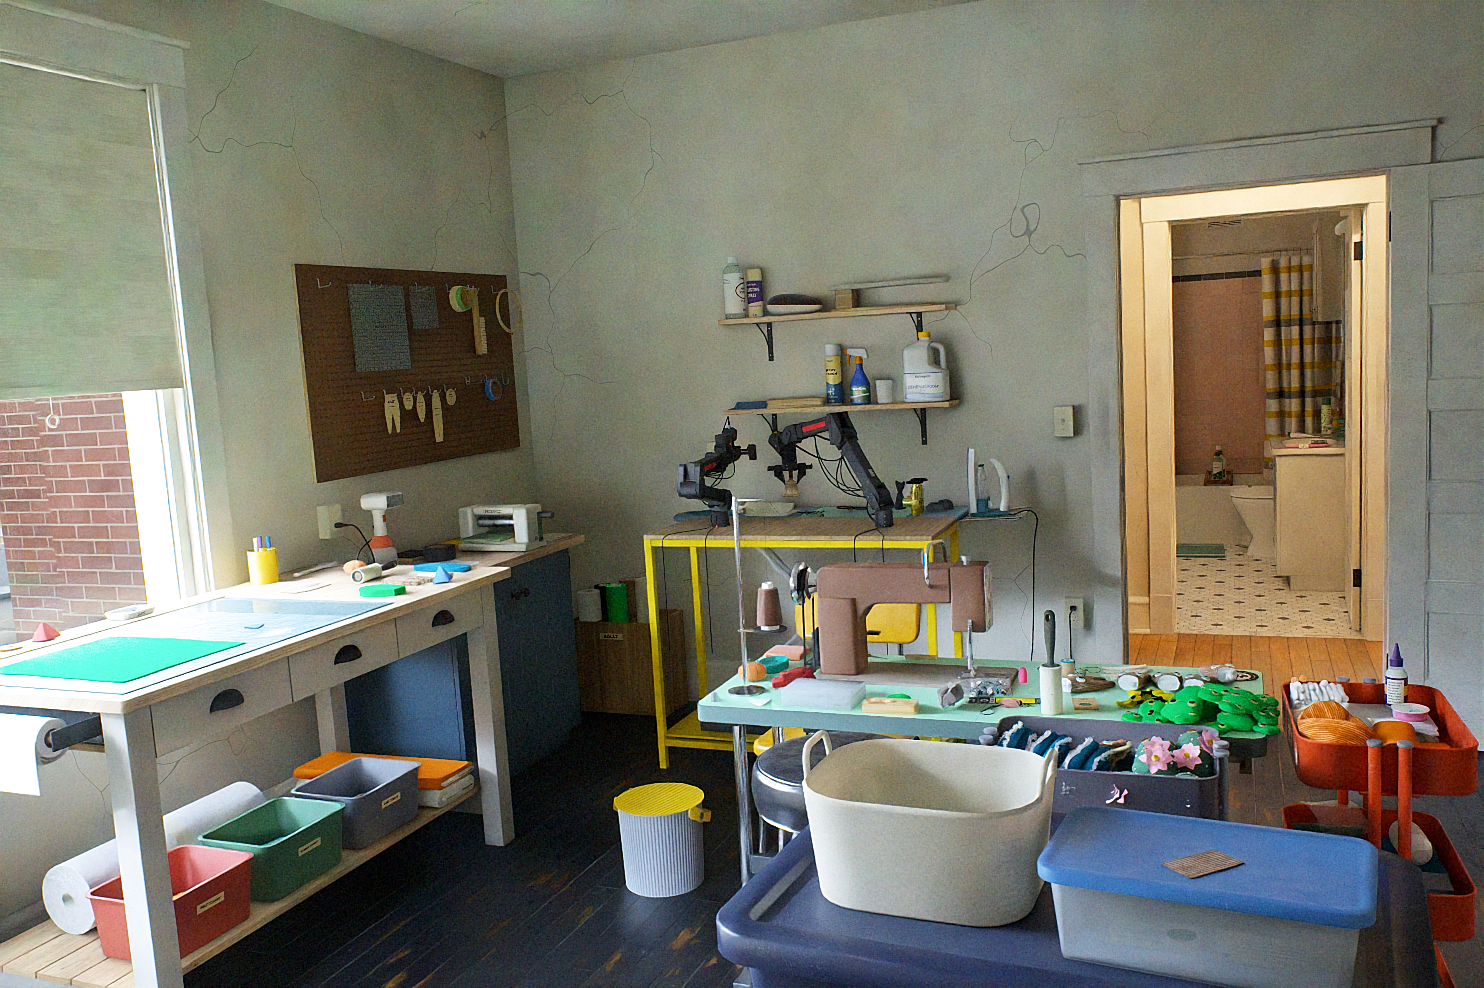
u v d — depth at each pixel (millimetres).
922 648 5088
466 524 4638
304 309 4252
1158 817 1533
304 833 3269
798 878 1696
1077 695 2748
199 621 3341
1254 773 4222
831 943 1481
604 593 5449
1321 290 7481
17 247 3280
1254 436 9064
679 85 5149
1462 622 4257
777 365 5156
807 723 2749
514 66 5249
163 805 3707
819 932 1510
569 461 5595
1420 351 4199
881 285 4818
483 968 3185
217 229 3921
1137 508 6156
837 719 2720
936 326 4883
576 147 5366
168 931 2735
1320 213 8709
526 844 3982
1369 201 5573
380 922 3484
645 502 5478
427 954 3278
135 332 3625
